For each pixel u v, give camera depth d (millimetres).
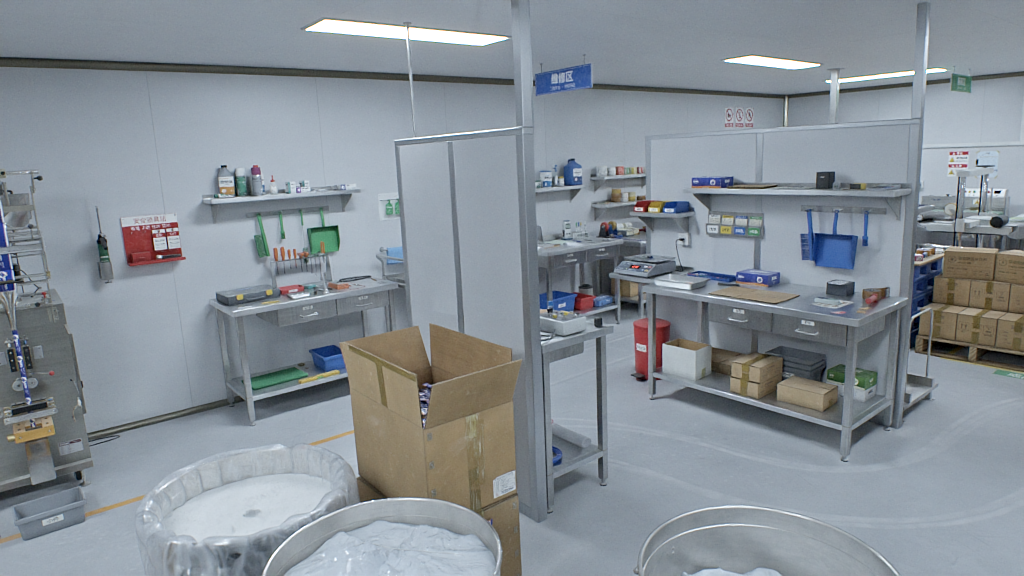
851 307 3490
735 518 1952
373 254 5341
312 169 4930
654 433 3910
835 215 3808
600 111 6803
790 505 3043
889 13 3617
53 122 3871
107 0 2624
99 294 4135
